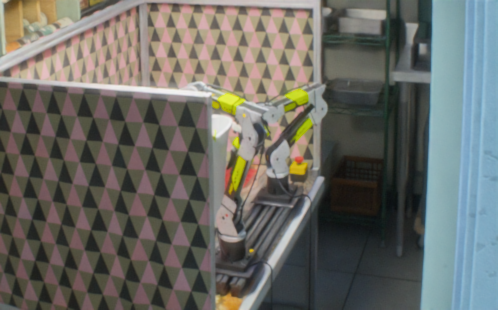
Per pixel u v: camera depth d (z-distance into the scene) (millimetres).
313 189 3618
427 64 4621
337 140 5537
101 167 2562
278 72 3796
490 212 590
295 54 3743
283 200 3362
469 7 677
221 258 2921
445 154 798
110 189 2562
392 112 5333
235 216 2907
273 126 3852
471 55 684
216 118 3344
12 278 2815
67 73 3431
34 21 3740
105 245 2615
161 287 2544
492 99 573
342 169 5395
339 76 5442
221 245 2909
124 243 2571
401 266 4733
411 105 5169
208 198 2414
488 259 597
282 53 3770
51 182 2656
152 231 2524
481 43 579
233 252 2884
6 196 2749
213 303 2501
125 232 2560
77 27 3407
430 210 816
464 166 706
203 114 2367
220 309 2745
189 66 3993
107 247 2614
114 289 2636
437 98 791
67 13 3860
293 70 3762
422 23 4626
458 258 724
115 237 2590
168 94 2417
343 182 5048
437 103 792
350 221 5027
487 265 598
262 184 3702
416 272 4650
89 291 2669
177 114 2403
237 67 3888
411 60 4599
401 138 4697
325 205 5610
